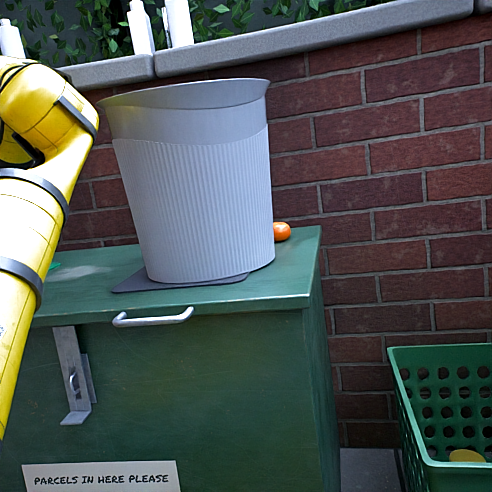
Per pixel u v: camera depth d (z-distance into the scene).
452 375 1.056
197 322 0.679
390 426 1.198
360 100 1.035
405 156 1.044
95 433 0.756
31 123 0.600
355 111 1.042
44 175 0.533
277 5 1.346
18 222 0.473
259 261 0.766
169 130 0.674
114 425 0.746
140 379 0.719
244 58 1.038
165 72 1.077
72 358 0.716
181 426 0.724
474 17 0.964
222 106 0.679
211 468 0.730
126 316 0.675
